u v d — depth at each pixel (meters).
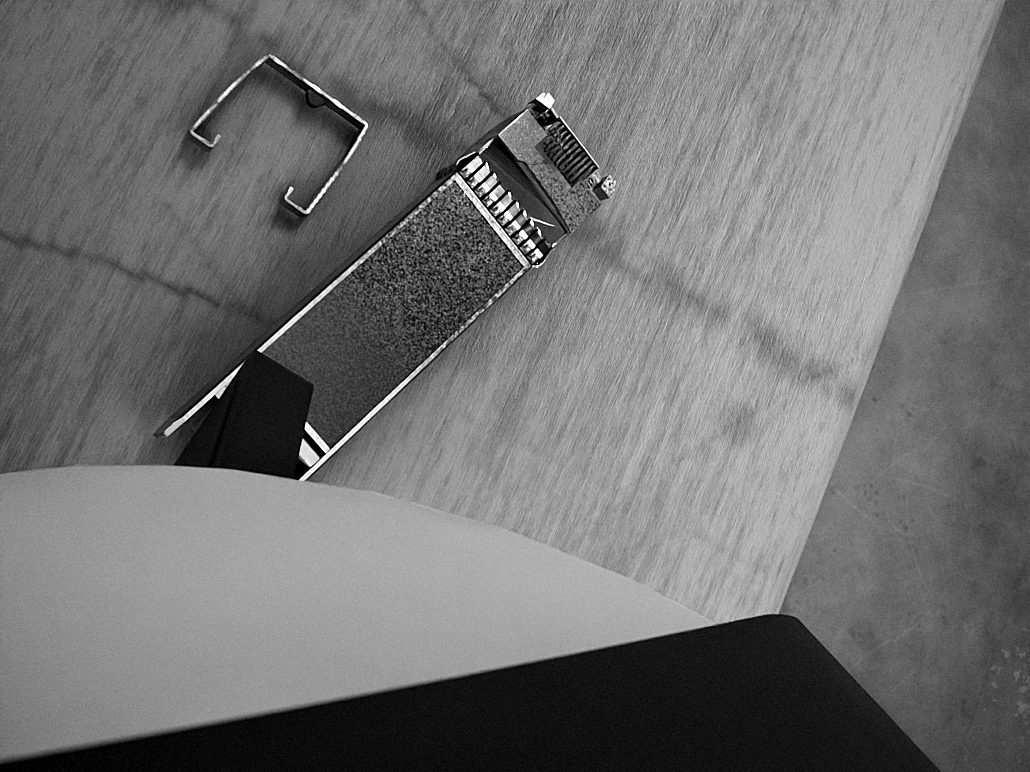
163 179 0.144
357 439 0.151
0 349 0.136
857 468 1.244
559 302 0.161
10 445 0.136
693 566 0.166
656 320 0.166
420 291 0.145
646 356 0.166
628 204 0.166
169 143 0.144
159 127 0.144
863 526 1.243
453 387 0.155
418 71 0.156
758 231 0.173
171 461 0.143
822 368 0.176
